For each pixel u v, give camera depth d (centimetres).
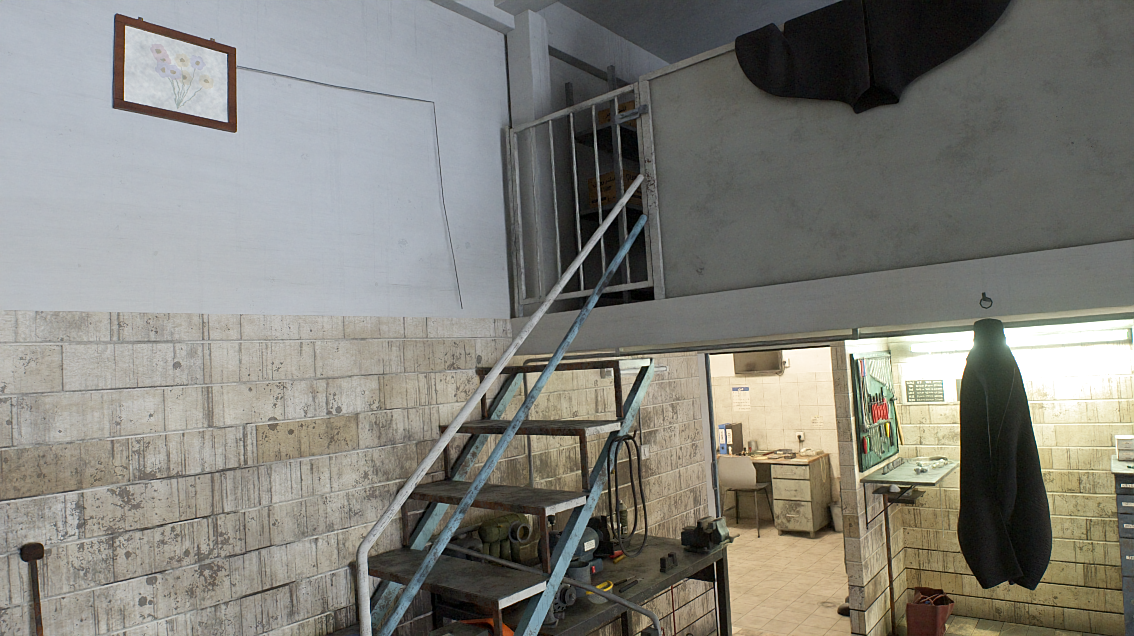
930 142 215.6
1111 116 184.7
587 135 367.4
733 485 702.1
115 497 196.4
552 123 344.5
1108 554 390.6
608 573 303.8
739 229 258.3
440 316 301.0
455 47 322.2
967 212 208.7
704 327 264.8
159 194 215.6
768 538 672.3
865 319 226.2
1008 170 201.4
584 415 368.1
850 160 232.0
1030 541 183.5
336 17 272.7
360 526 258.7
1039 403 415.8
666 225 279.0
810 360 719.6
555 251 337.2
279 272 245.2
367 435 264.9
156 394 208.0
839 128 234.4
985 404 198.5
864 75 226.1
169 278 215.9
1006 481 186.9
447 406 296.8
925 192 216.6
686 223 273.0
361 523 259.1
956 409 446.4
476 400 200.2
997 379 192.7
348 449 258.0
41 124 191.3
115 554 194.8
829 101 236.7
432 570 236.1
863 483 407.8
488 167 332.1
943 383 451.6
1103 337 389.4
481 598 206.8
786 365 731.1
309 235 255.7
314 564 242.8
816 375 714.5
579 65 391.9
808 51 239.8
